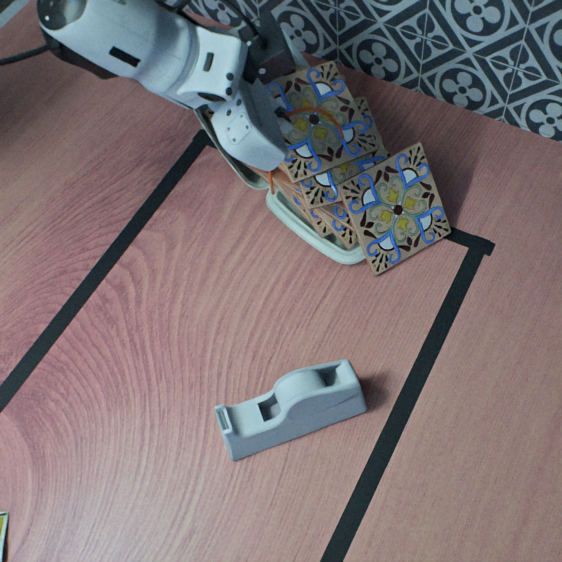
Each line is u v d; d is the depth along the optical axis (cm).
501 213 109.5
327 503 87.9
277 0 117.7
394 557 85.1
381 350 98.0
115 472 89.1
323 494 88.4
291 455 90.7
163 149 113.9
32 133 114.9
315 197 96.9
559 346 98.9
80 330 98.4
